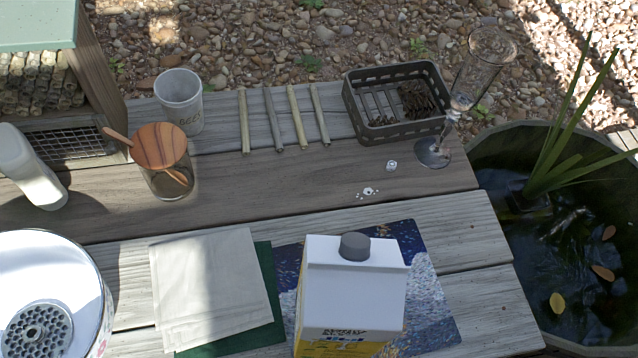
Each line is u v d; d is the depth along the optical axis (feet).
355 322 1.309
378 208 2.350
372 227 2.280
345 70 6.173
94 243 2.140
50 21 1.609
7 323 1.909
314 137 2.527
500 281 2.219
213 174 2.352
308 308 1.295
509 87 6.359
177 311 1.977
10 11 1.614
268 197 2.319
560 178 3.739
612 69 6.632
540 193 4.221
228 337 1.962
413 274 2.180
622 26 7.169
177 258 2.091
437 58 6.499
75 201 2.207
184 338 1.932
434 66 2.658
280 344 1.977
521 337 2.095
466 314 2.123
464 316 2.117
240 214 2.258
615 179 4.420
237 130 2.500
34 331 1.878
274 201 2.311
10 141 1.798
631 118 6.225
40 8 1.635
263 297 2.044
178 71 2.272
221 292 2.032
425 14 6.830
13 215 2.142
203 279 2.053
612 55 3.446
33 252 1.922
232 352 1.934
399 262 1.346
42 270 1.976
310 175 2.406
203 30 6.230
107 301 1.761
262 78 5.997
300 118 2.538
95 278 1.948
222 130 2.491
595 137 4.315
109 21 6.232
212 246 2.120
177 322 1.955
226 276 2.069
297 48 6.328
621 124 6.201
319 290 1.293
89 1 6.378
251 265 2.104
